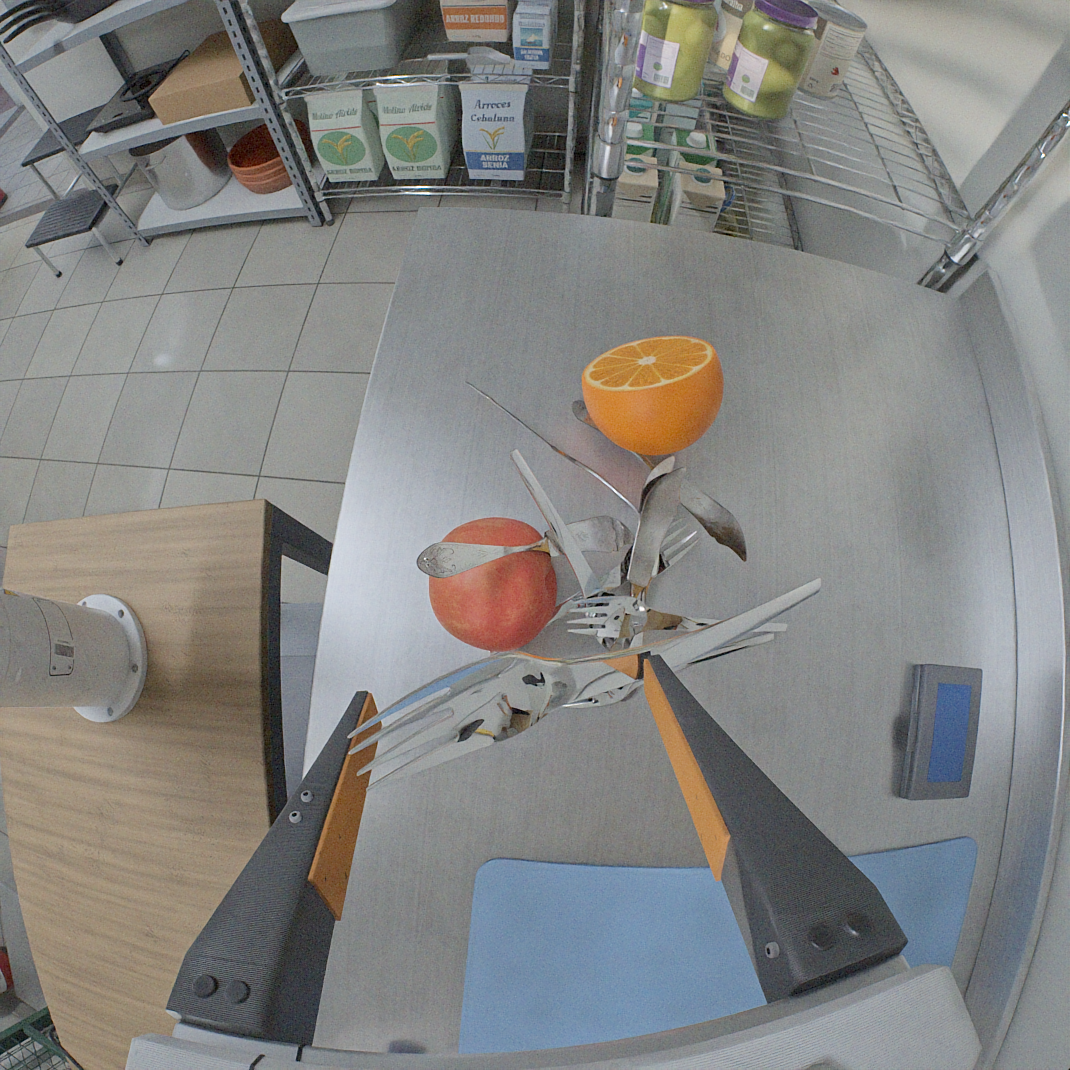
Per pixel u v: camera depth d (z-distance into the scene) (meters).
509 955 0.305
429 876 0.325
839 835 0.327
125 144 1.120
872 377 0.425
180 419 1.405
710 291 0.445
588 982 0.299
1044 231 0.321
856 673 0.359
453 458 0.403
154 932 0.342
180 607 0.426
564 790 0.342
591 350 0.427
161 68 1.129
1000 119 0.336
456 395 0.417
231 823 0.378
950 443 0.410
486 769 0.346
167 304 1.526
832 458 0.404
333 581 0.379
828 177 0.774
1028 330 0.368
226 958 0.063
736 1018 0.054
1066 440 0.328
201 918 0.351
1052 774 0.281
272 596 0.456
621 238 0.461
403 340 0.431
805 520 0.391
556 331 0.432
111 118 1.058
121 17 0.698
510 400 0.415
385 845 0.330
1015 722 0.342
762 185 0.440
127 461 1.373
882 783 0.336
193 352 1.467
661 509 0.368
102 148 1.110
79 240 1.660
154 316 1.514
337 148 1.299
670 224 0.729
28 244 1.368
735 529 0.387
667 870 0.322
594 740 0.351
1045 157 0.274
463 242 0.459
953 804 0.327
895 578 0.378
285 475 1.355
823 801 0.335
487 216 0.468
